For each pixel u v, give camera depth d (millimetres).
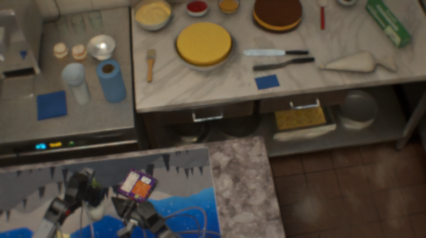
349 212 2974
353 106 3160
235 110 2519
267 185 2204
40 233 1591
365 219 2945
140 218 1769
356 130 3063
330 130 3067
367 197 3025
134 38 2582
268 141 3034
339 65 2404
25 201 2173
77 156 2452
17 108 2354
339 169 3139
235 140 2334
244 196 2177
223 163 2269
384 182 3078
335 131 3063
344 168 3142
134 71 2461
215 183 2214
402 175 3100
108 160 2286
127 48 2545
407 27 2603
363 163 3158
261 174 2234
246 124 3104
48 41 2591
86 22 2659
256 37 2569
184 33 2424
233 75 2434
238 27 2610
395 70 2406
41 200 2176
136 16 2595
